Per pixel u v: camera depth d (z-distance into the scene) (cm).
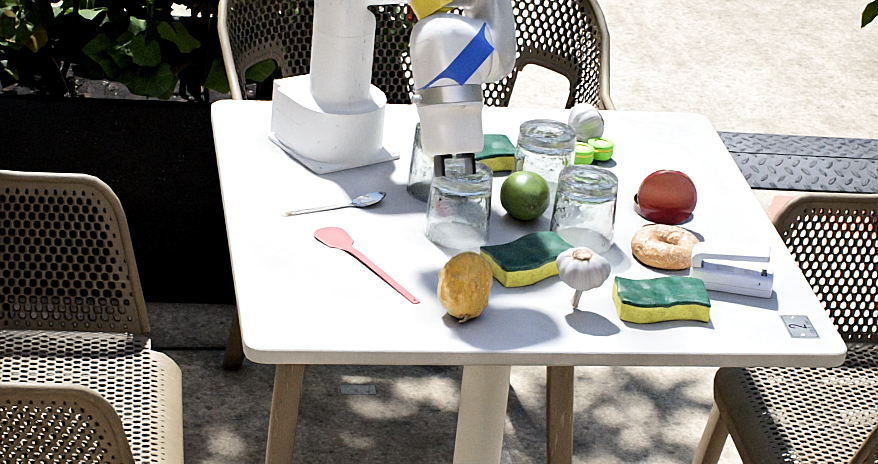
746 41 568.9
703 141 320.6
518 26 372.0
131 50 394.7
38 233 312.7
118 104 402.3
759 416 313.6
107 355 310.6
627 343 265.5
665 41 563.6
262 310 264.6
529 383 405.8
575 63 367.7
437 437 386.5
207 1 432.6
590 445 388.7
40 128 402.4
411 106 322.1
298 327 261.7
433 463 379.0
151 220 412.5
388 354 259.1
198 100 415.9
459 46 264.0
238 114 314.2
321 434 383.9
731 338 268.9
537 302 272.6
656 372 413.5
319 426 386.2
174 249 415.5
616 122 323.8
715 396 324.7
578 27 366.7
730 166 313.7
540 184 289.6
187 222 413.4
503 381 301.0
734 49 563.2
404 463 378.2
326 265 276.2
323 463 375.9
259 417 387.0
